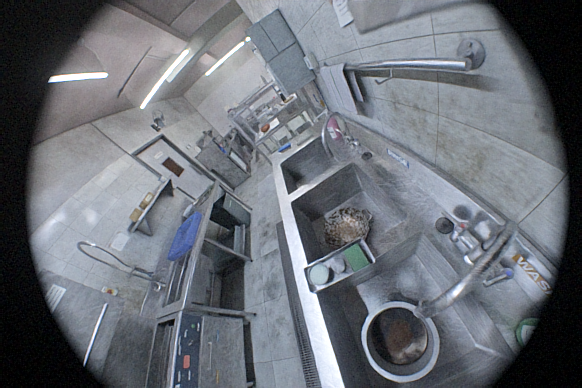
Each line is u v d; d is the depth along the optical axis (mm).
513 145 170
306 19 520
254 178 3619
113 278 958
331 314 560
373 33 319
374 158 819
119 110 1714
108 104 1374
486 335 253
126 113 1869
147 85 1911
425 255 544
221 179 3624
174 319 967
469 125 247
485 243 258
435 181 448
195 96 4039
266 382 972
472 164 291
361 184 1039
